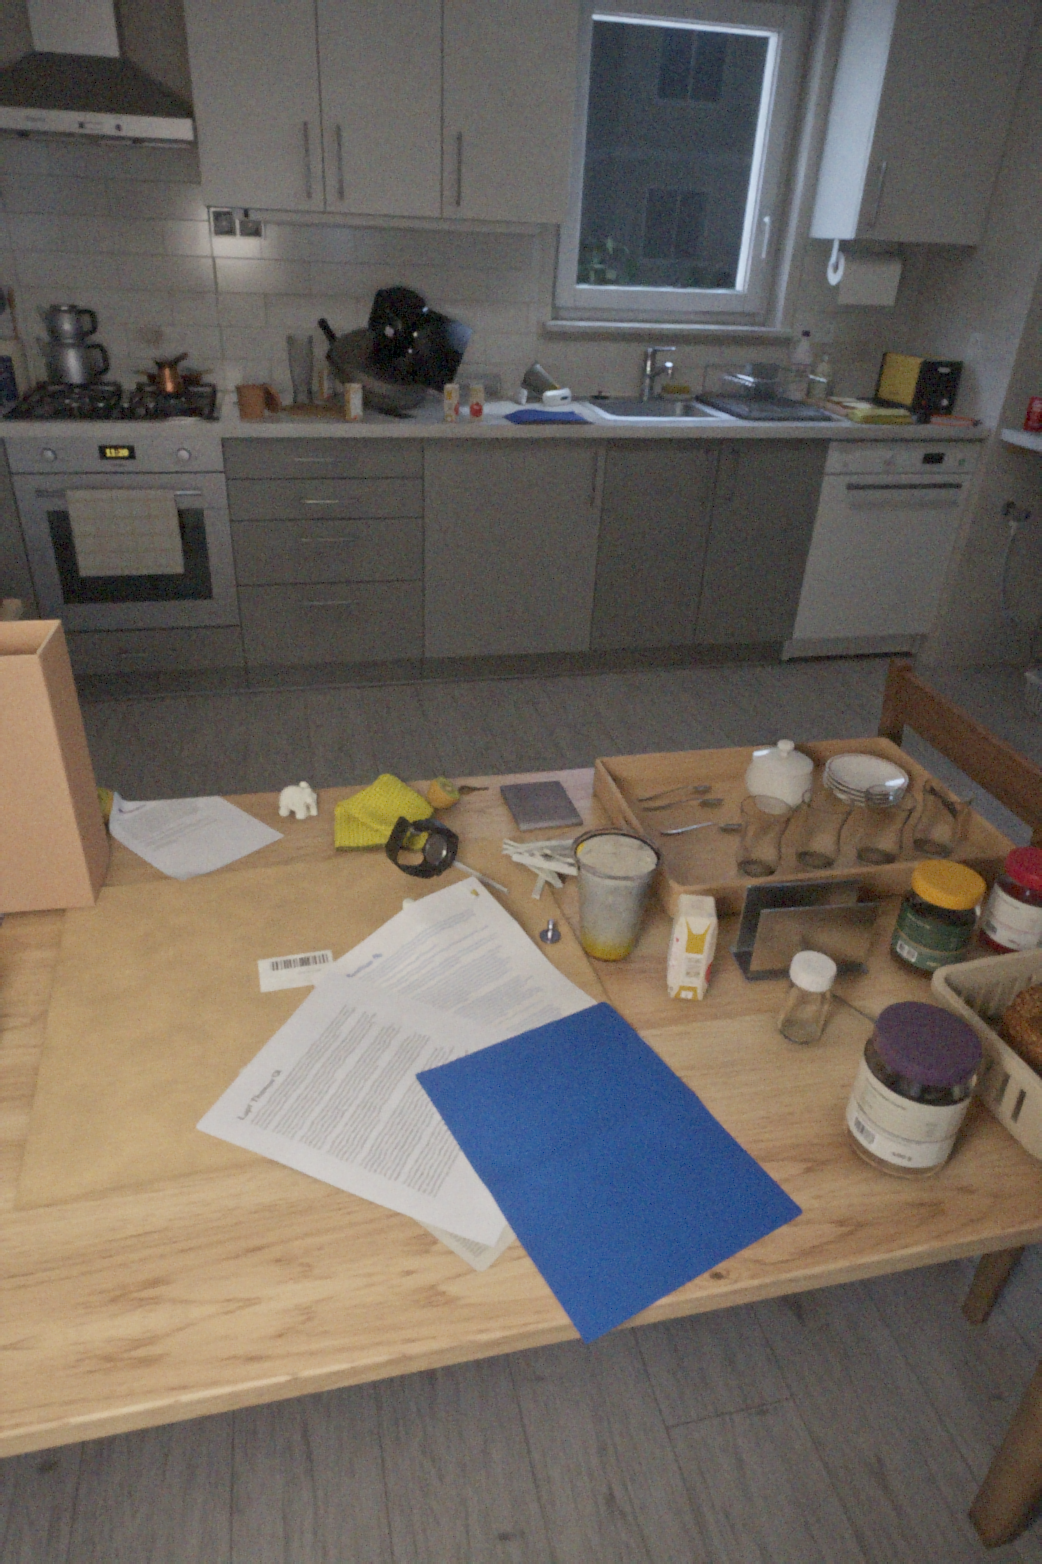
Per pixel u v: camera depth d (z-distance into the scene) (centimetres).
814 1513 126.9
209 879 114.7
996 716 347.0
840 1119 87.8
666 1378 141.1
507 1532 123.6
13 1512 123.2
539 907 112.7
